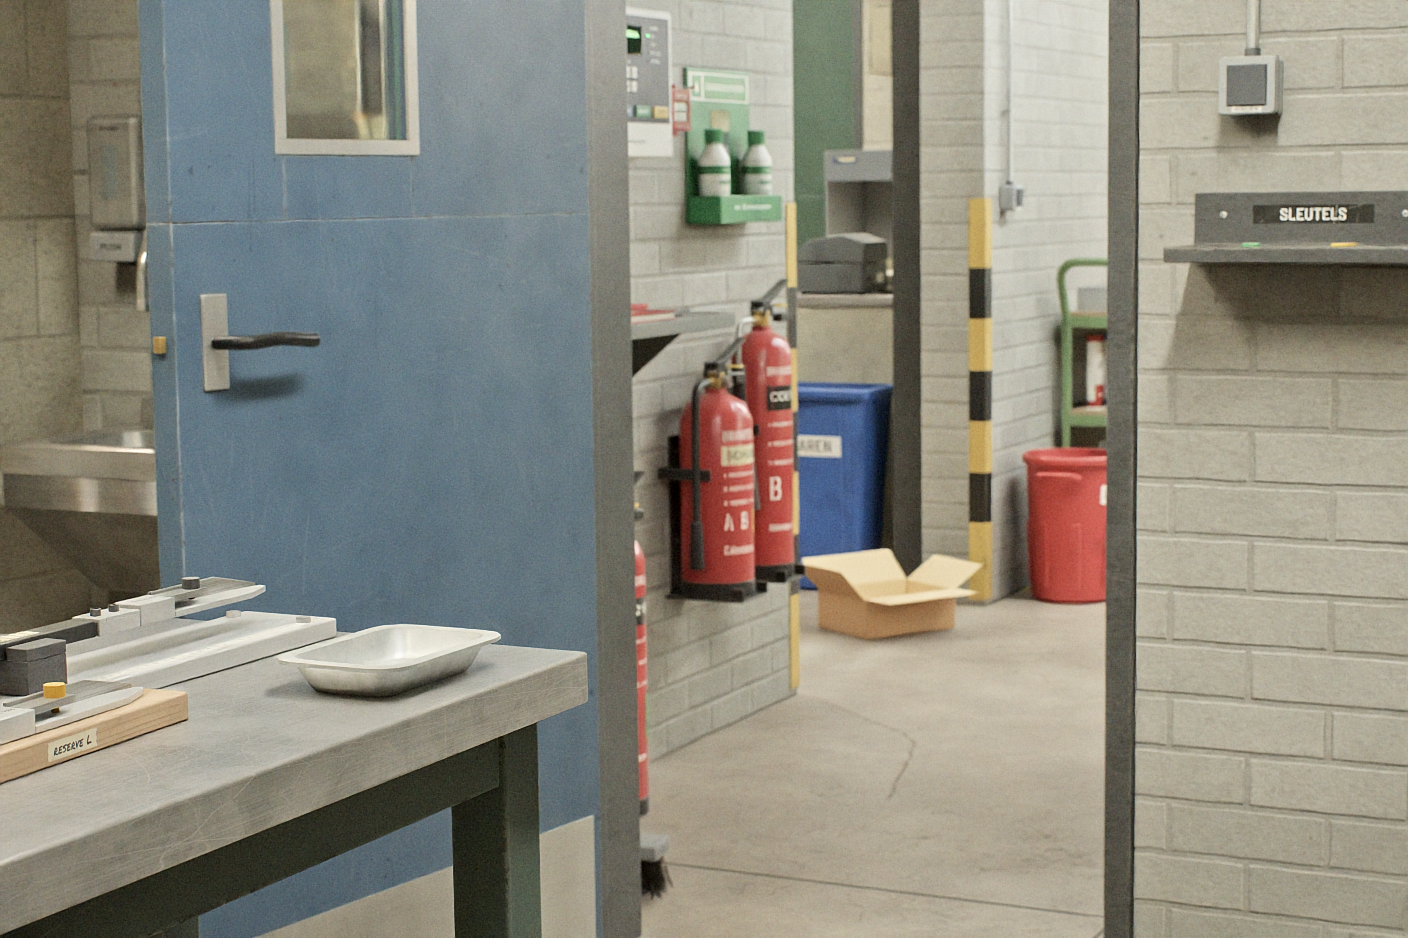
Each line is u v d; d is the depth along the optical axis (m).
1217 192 3.263
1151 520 3.358
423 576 3.408
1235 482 3.300
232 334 3.077
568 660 1.838
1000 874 4.373
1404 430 3.193
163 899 1.462
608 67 3.823
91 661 1.766
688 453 5.218
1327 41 3.183
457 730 1.699
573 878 3.735
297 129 3.777
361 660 1.795
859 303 7.582
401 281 3.337
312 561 3.220
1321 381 3.234
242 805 1.480
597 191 3.806
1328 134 3.195
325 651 1.763
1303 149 3.212
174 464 3.020
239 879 1.529
